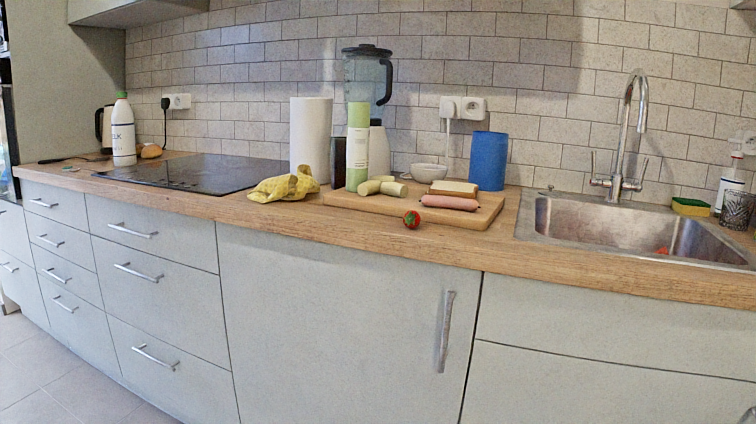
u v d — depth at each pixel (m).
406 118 1.271
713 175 0.960
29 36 1.233
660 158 1.013
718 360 0.550
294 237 0.809
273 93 1.430
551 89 1.089
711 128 0.935
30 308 1.543
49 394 1.278
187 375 1.085
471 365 0.729
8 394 1.231
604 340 0.624
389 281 0.751
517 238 0.698
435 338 0.743
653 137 1.009
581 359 0.647
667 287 0.546
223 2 1.422
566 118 1.092
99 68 1.577
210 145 1.599
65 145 1.486
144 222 0.990
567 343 0.650
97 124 1.587
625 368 0.619
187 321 1.015
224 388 1.028
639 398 0.619
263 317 0.897
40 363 1.440
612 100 1.031
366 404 0.847
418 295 0.735
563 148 1.115
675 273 0.553
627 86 0.912
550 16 1.039
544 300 0.650
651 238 0.951
